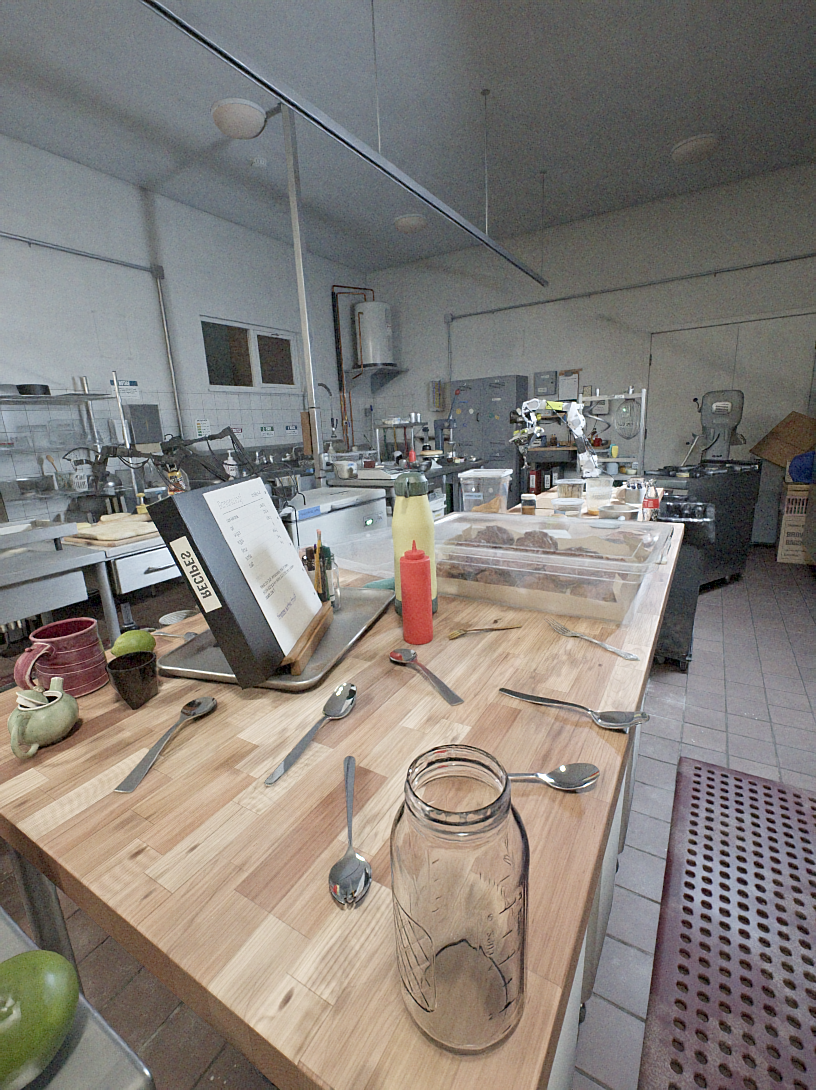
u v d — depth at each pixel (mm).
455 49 2864
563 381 5898
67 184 3777
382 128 3589
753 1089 968
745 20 2764
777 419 4951
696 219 4925
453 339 6516
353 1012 340
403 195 4657
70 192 3798
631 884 1401
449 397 6732
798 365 4774
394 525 994
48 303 3735
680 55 3010
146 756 610
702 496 3242
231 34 2670
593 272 5499
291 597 895
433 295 6522
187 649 900
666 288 5183
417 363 6865
